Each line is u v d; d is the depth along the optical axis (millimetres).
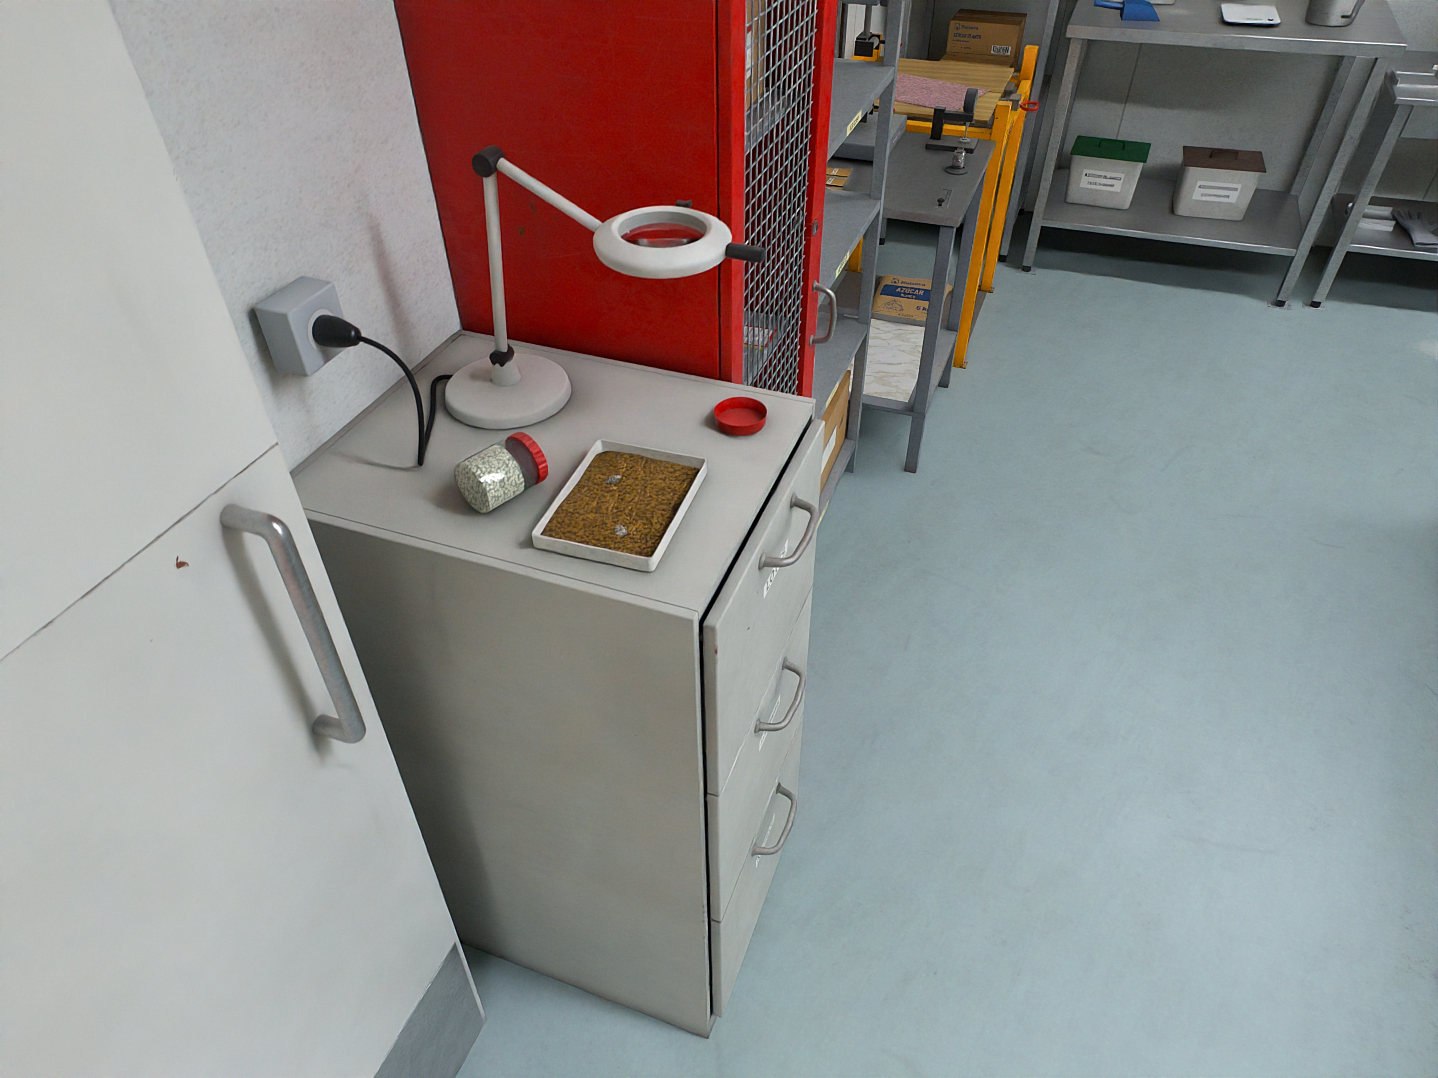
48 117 678
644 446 1295
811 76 1488
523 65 1239
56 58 675
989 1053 1712
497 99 1280
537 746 1327
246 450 906
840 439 2815
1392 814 2072
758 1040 1728
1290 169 3997
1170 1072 1692
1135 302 3777
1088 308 3746
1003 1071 1691
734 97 1180
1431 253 3500
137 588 829
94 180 717
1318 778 2138
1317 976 1817
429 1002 1517
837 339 2586
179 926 970
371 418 1348
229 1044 1087
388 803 1275
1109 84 4030
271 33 1087
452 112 1315
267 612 981
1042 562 2662
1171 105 4001
